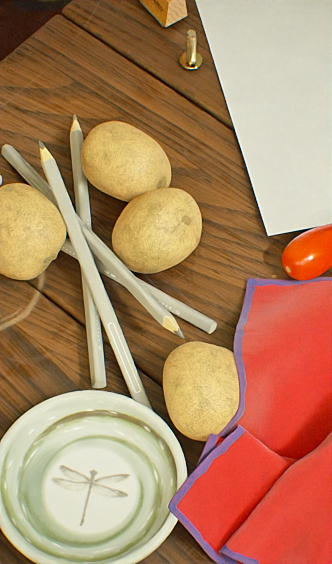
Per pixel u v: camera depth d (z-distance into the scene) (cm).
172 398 67.6
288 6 83.7
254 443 67.3
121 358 71.2
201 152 78.8
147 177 73.5
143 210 71.6
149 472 68.6
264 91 80.6
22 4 179.7
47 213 72.3
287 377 71.0
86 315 72.6
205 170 78.2
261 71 81.3
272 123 79.4
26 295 74.4
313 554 65.5
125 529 67.2
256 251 75.7
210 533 67.2
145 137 74.3
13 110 80.2
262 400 69.6
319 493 66.1
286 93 80.5
